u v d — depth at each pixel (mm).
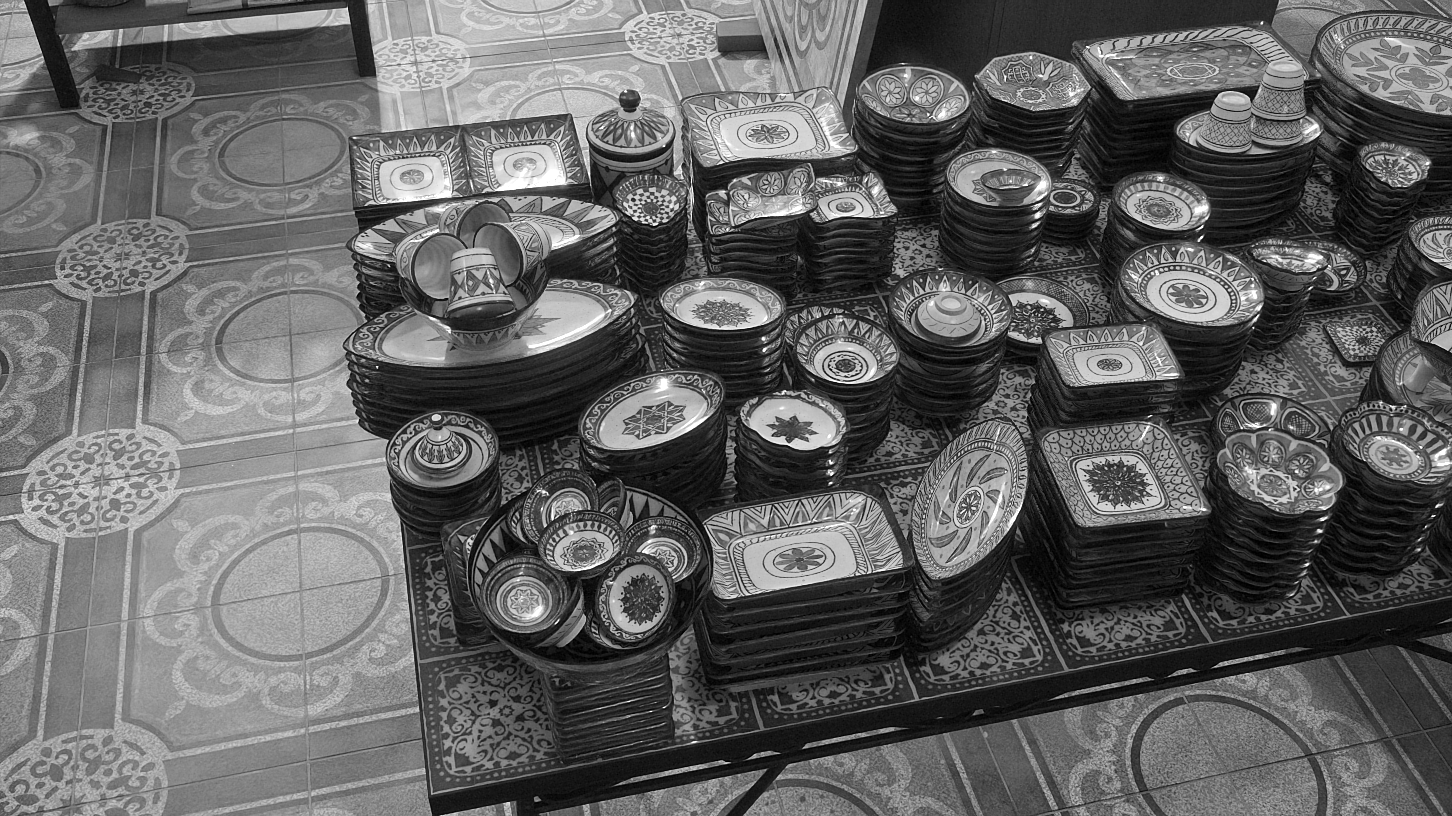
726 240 1711
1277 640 1449
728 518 1317
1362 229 1851
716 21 3745
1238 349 1610
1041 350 1546
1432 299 1568
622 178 1824
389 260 1625
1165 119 1943
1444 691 2247
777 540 1324
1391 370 1611
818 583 1250
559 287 1604
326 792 2080
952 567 1330
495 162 1819
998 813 2076
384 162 1814
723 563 1301
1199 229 1744
